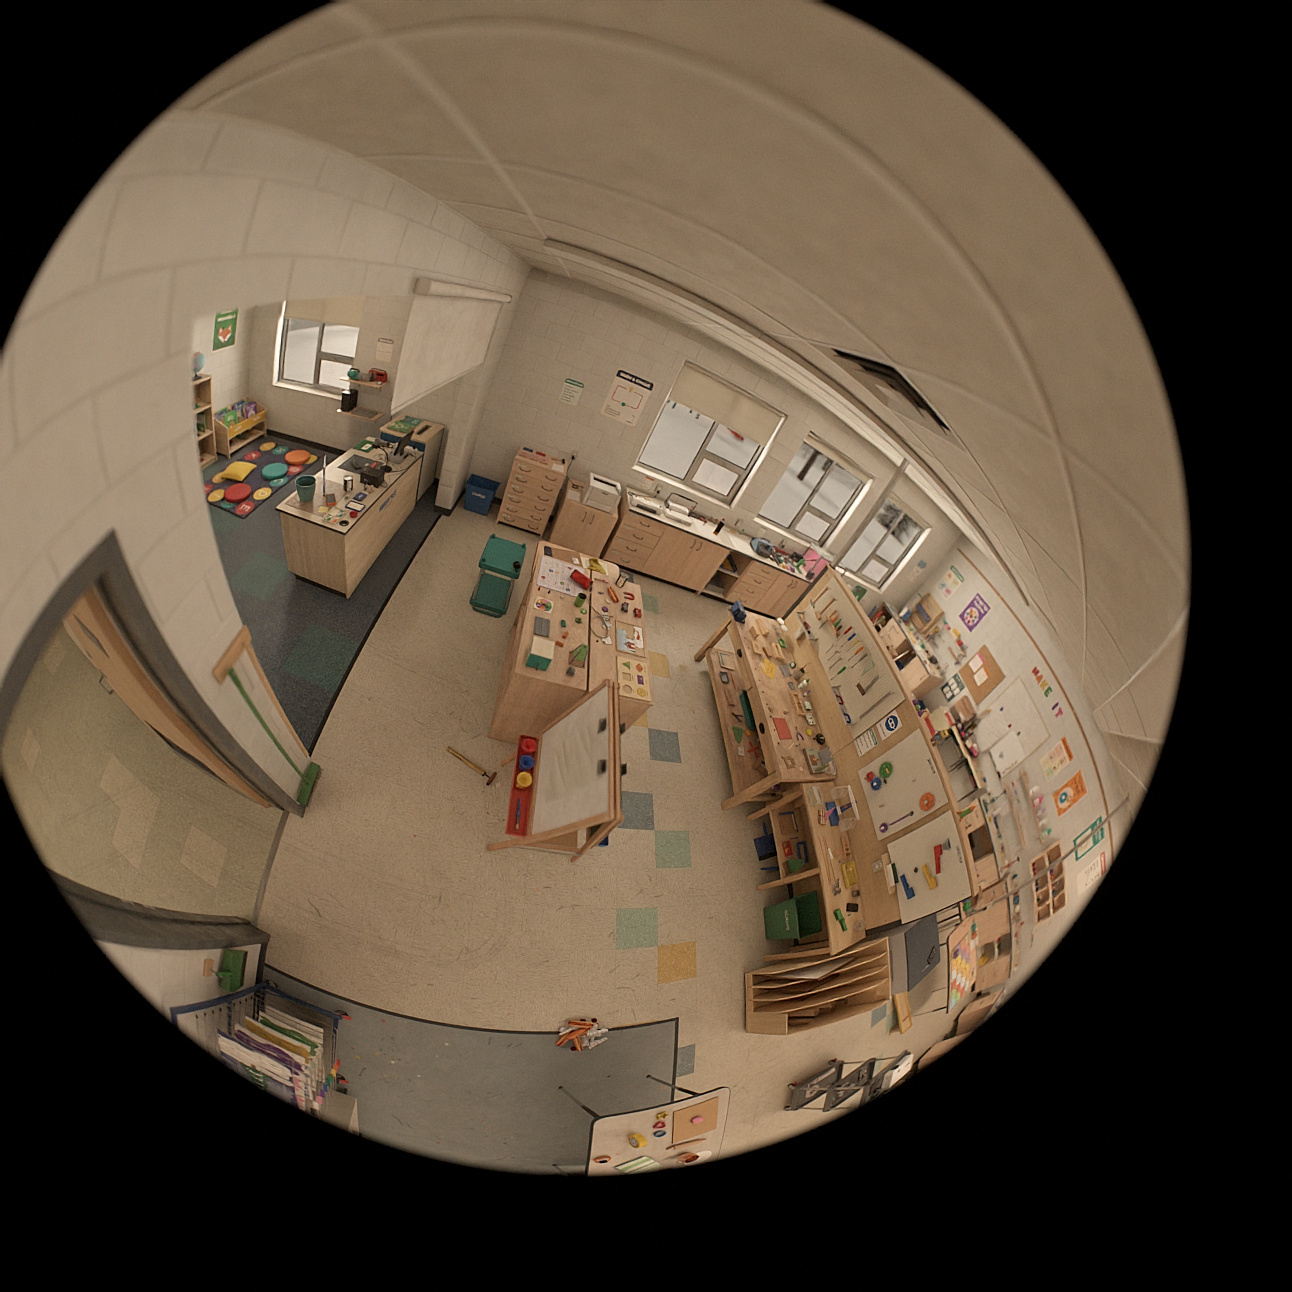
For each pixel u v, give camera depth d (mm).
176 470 501
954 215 115
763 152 234
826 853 1667
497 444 4330
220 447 3339
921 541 4763
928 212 146
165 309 277
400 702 2404
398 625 2897
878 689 2138
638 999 1191
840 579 2972
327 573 2693
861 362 1026
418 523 3971
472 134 375
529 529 4496
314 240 581
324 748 1901
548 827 1451
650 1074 642
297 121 185
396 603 3056
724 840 2316
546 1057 743
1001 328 205
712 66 101
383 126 307
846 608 2730
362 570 3017
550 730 1946
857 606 2660
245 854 1111
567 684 2006
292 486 3598
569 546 4426
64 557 197
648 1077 614
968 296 222
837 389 1725
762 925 1719
